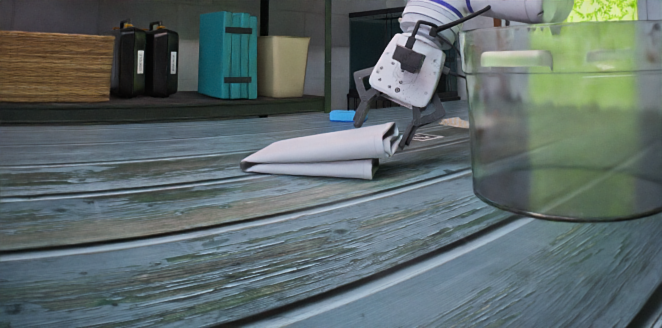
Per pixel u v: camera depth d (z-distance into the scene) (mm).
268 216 496
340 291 322
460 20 709
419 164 756
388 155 644
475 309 286
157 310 280
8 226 393
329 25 2140
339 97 2995
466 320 272
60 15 2046
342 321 279
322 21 2972
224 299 304
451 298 305
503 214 484
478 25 2680
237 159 791
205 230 444
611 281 300
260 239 427
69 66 1505
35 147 771
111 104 1539
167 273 340
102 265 341
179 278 333
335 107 2968
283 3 2810
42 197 497
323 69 2940
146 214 479
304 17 2895
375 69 737
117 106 1546
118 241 395
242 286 327
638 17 1942
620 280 299
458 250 393
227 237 428
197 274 342
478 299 300
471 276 338
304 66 2099
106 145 848
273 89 2019
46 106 1401
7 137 834
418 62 663
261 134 1068
